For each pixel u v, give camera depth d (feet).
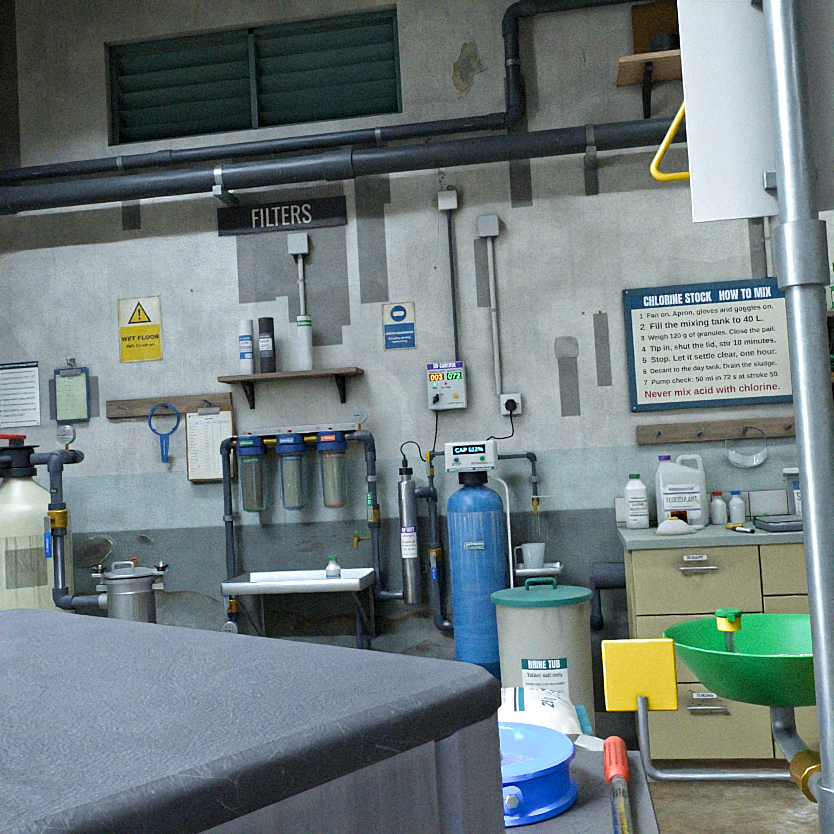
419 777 0.360
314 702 0.365
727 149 3.681
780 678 4.007
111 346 14.634
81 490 14.618
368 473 13.530
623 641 3.998
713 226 13.280
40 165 14.623
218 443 14.157
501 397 13.536
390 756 0.349
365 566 13.870
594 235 13.535
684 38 3.724
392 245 13.995
